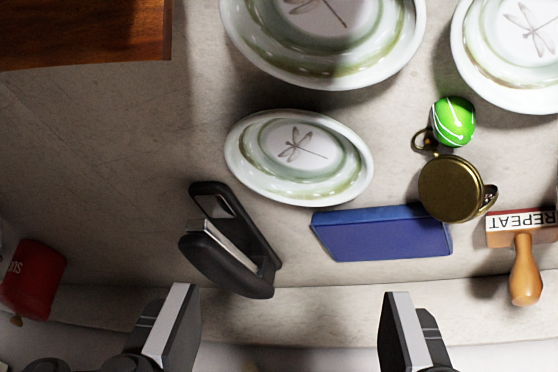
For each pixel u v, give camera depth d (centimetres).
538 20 18.8
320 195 33.5
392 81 25.7
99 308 66.1
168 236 48.6
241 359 52.1
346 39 23.0
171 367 10.7
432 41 22.8
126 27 19.9
